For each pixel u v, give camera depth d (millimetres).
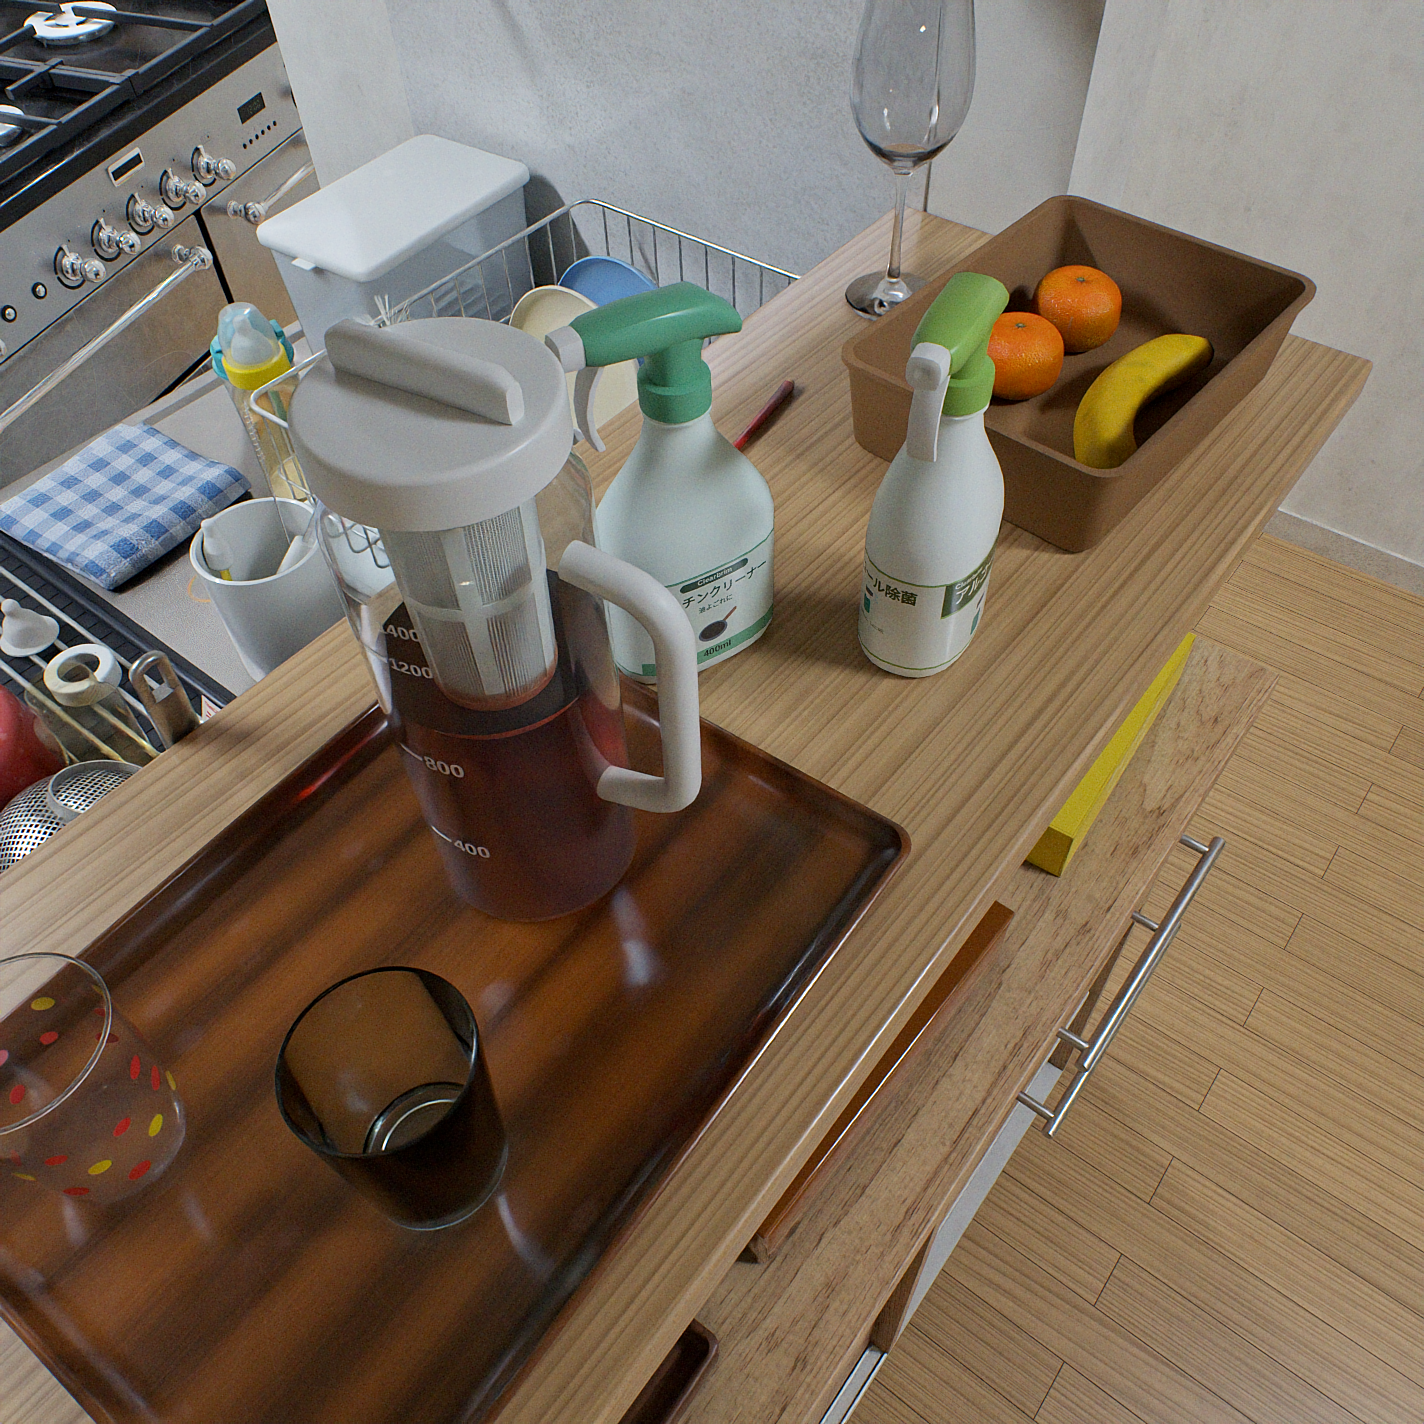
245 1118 497
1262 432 781
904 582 595
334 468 361
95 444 1155
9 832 817
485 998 529
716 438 569
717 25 991
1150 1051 1637
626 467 575
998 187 927
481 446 365
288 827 591
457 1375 433
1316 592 2197
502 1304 448
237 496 1110
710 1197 477
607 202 1202
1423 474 2050
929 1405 1371
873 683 650
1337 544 2224
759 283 1094
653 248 1202
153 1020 527
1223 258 796
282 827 590
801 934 546
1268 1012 1669
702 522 579
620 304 506
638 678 646
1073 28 818
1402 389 1983
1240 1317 1421
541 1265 457
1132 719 873
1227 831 1865
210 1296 453
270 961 544
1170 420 679
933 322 497
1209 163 1949
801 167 1027
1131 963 1723
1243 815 1883
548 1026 520
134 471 1120
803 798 589
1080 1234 1486
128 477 1116
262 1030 522
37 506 1088
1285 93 1815
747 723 634
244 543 953
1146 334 852
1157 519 729
